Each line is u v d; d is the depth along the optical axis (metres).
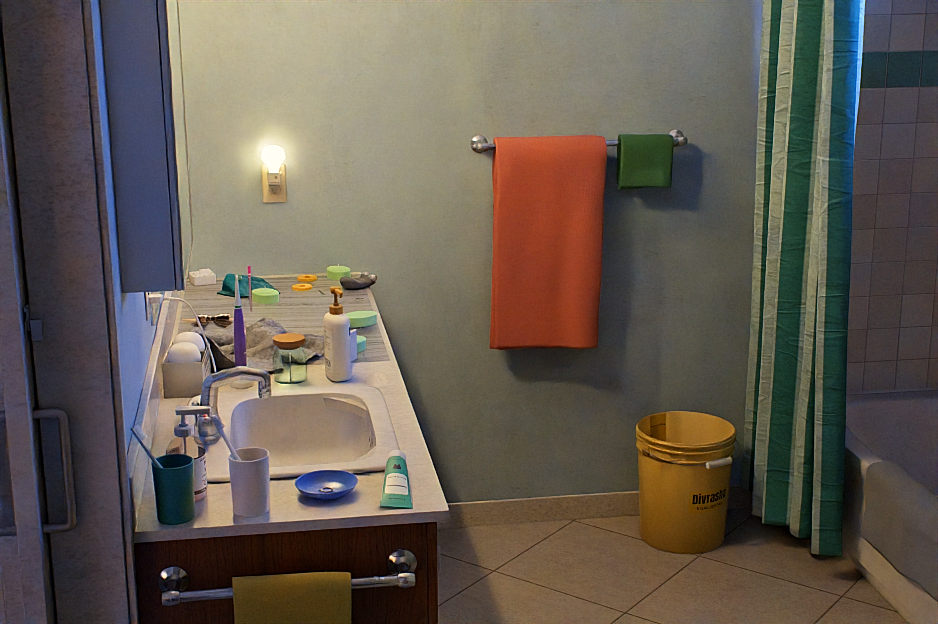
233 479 2.403
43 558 2.262
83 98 2.131
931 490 4.384
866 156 4.324
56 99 2.125
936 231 4.426
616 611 3.883
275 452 3.030
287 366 3.260
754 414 4.412
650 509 4.254
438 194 4.156
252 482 2.395
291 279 4.089
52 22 2.095
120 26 2.375
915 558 3.622
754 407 4.407
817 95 3.877
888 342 4.502
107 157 2.356
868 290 4.444
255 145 4.035
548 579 4.078
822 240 3.806
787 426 4.134
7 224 2.098
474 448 4.388
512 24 4.057
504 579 4.079
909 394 4.520
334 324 3.104
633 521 4.477
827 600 3.944
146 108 2.417
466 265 4.227
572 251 4.152
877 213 4.379
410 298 4.227
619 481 4.495
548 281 4.170
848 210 3.774
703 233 4.317
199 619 2.430
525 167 4.069
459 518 4.430
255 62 3.974
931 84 4.294
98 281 2.207
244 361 3.103
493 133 4.133
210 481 2.562
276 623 2.349
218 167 4.035
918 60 4.268
